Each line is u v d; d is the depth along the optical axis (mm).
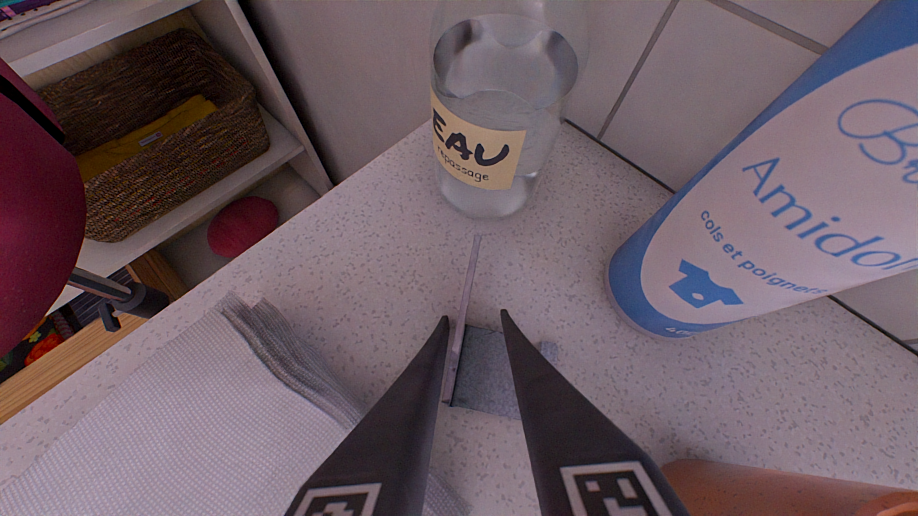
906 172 80
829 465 179
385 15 365
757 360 201
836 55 91
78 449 124
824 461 180
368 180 245
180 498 119
